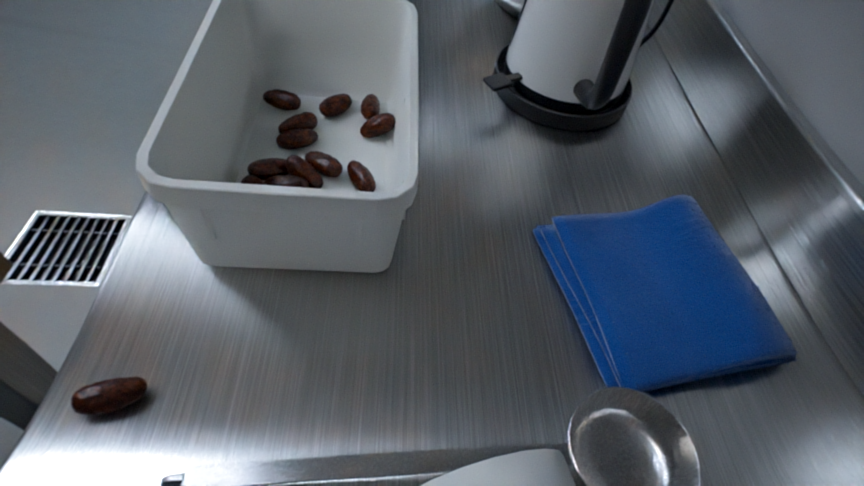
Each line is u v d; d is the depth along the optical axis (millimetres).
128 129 1809
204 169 464
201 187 357
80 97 1883
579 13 555
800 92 551
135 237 470
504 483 265
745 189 590
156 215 488
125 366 395
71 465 352
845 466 412
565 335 455
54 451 356
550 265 492
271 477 332
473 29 769
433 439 386
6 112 1790
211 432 372
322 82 618
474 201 546
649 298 463
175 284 444
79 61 2008
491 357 433
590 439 394
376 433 384
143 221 482
